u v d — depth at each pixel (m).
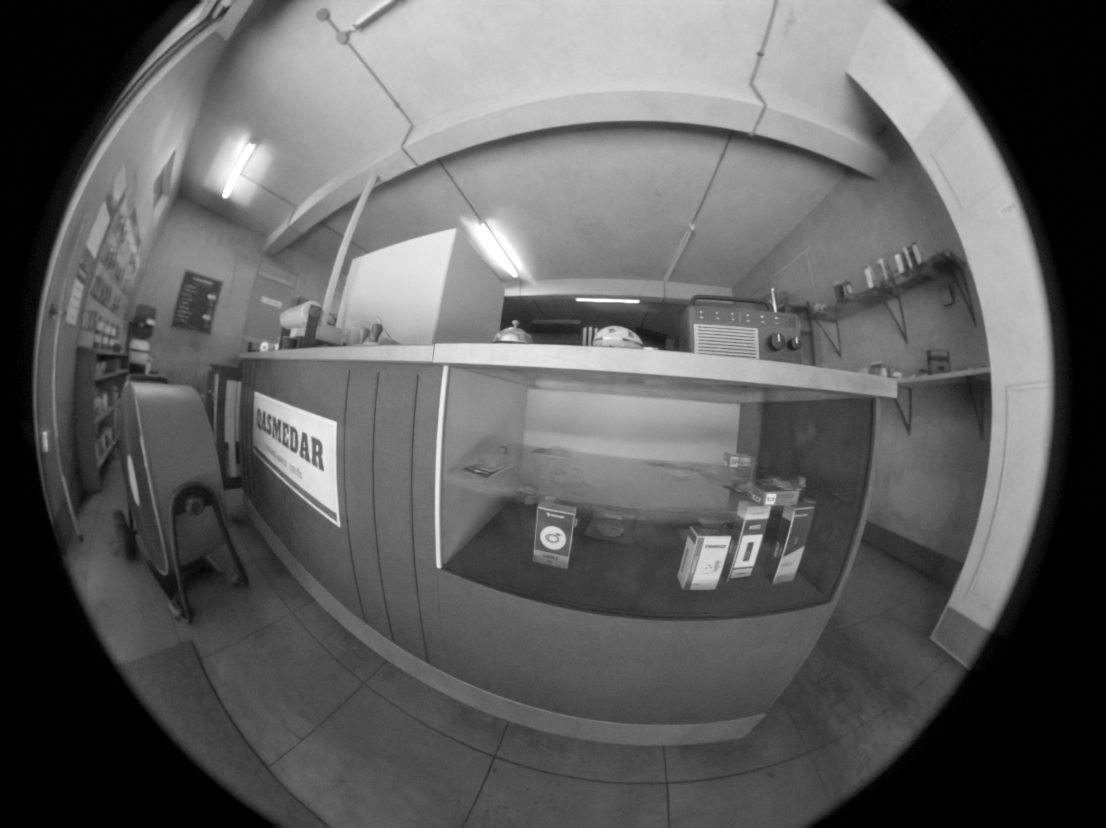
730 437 0.653
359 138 1.099
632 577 0.369
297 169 1.162
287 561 0.529
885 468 0.654
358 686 0.267
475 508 0.491
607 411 0.752
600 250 2.734
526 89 0.893
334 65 0.479
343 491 0.426
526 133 1.267
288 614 0.364
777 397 0.460
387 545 0.387
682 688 0.220
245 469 0.683
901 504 0.474
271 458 0.559
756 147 0.931
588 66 0.740
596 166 1.522
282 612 0.357
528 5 0.398
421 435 0.378
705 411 0.682
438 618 0.347
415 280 1.242
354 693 0.244
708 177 1.355
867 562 0.494
